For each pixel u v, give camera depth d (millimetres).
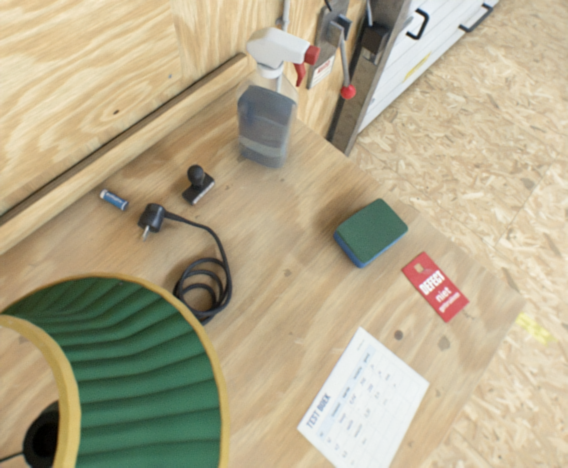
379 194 687
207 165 712
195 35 665
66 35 477
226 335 563
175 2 588
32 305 265
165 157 719
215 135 747
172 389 239
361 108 1362
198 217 658
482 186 1679
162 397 229
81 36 492
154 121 692
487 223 1589
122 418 191
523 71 2041
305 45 495
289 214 664
